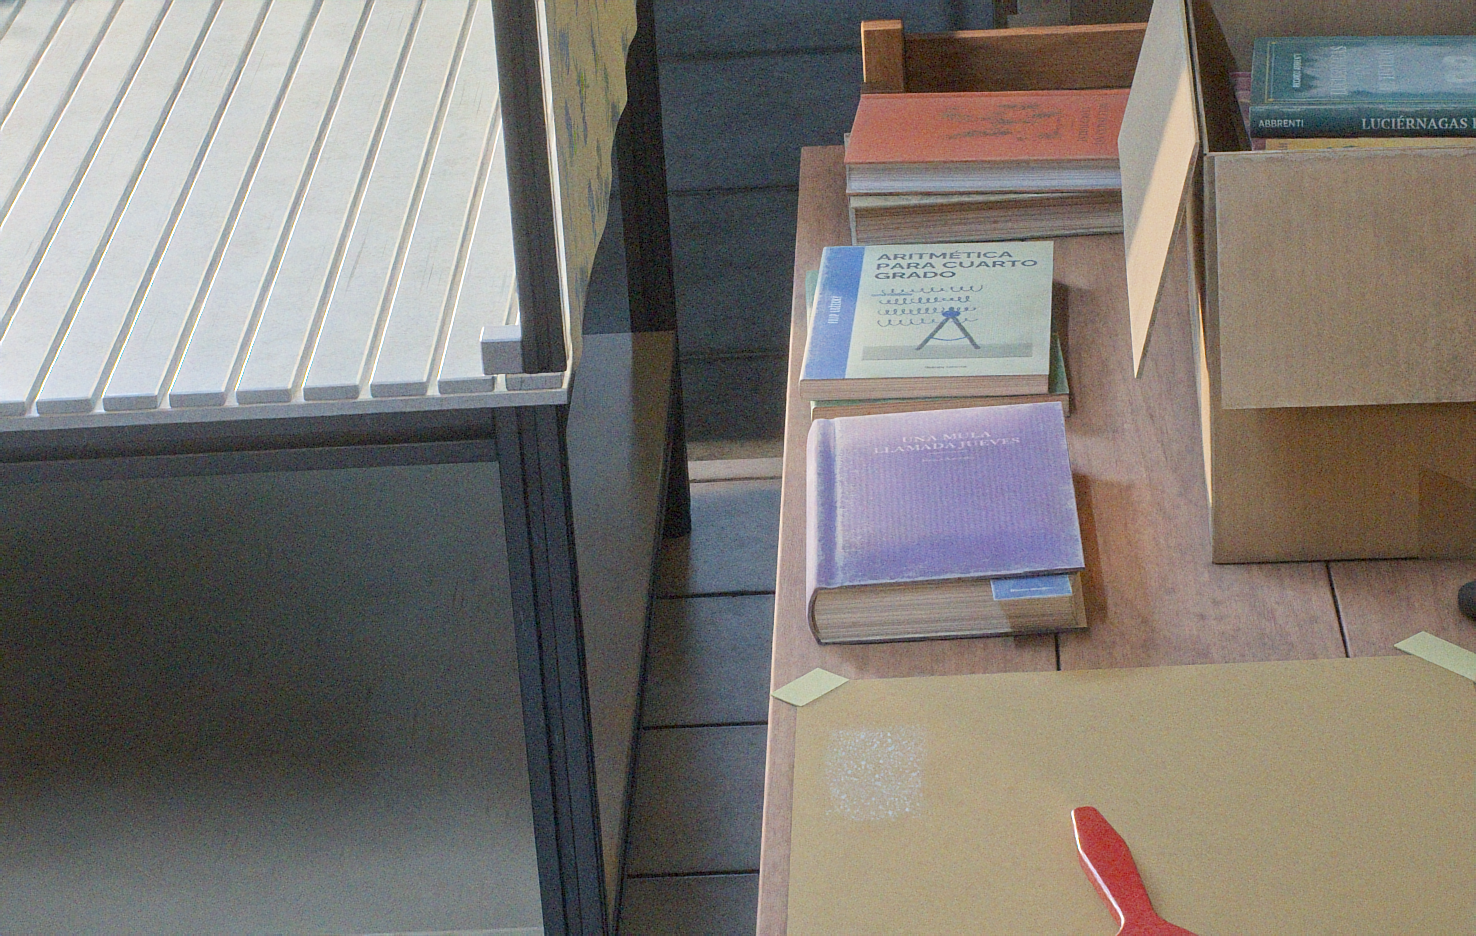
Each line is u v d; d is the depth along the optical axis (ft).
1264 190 6.987
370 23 11.844
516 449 9.447
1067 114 9.043
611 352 13.547
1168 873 6.329
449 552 12.196
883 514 7.333
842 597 7.107
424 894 10.332
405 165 10.694
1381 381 7.018
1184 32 7.552
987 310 8.238
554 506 9.504
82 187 10.708
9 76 11.624
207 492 12.714
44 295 10.001
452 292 9.944
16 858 10.631
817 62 18.595
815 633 7.124
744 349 15.517
